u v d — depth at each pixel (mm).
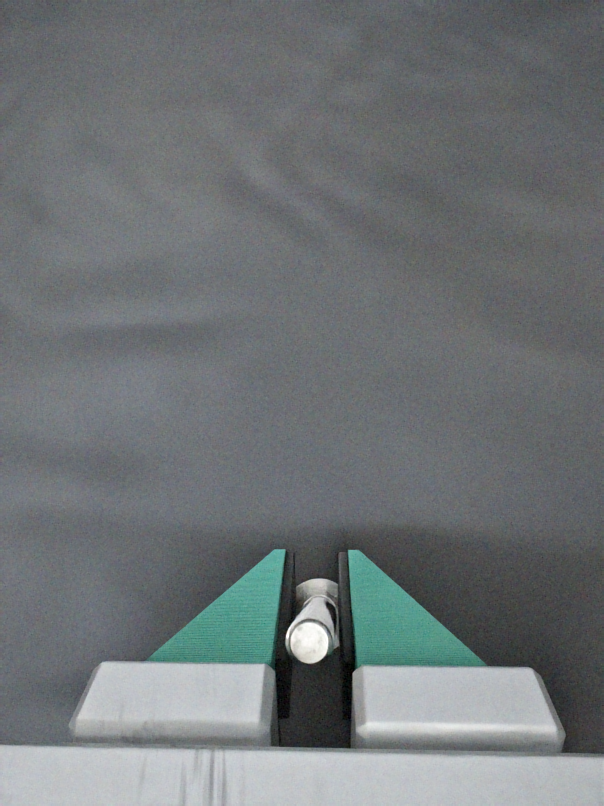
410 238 155
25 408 150
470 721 71
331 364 147
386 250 154
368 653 87
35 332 156
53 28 186
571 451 136
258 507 138
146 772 60
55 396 150
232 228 160
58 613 135
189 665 80
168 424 146
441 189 158
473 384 142
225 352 150
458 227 155
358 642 89
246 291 154
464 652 86
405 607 97
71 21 186
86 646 132
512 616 127
